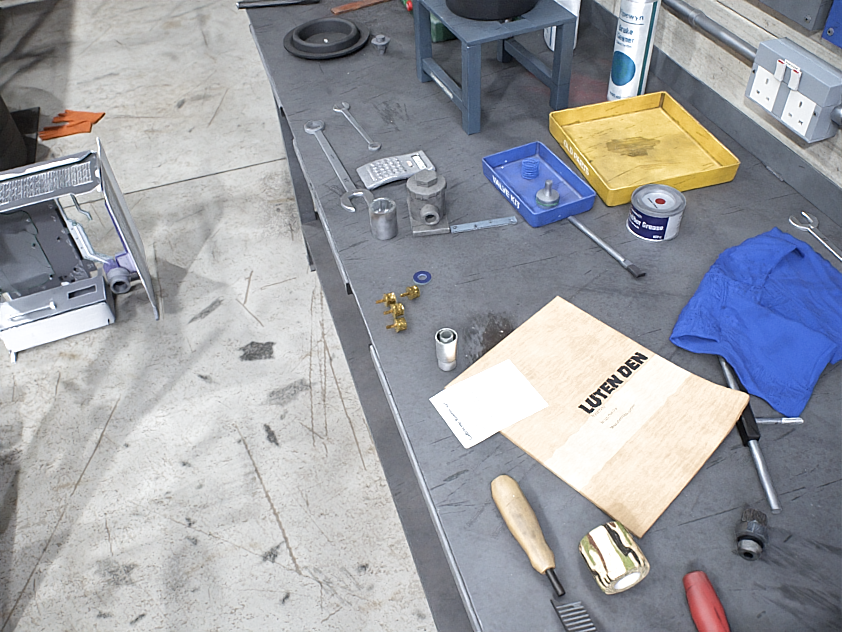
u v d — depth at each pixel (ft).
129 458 6.216
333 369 6.798
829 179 3.338
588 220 3.488
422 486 2.740
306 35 5.104
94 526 5.766
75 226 7.100
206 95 10.816
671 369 2.779
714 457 2.514
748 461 2.494
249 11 5.563
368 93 4.517
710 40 3.926
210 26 12.626
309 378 6.737
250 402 6.576
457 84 4.530
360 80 4.646
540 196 3.540
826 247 3.239
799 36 3.313
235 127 10.090
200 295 7.648
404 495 5.136
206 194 8.969
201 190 9.038
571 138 3.987
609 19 4.797
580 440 2.580
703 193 3.585
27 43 12.622
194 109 10.532
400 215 3.606
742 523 2.255
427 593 4.634
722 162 3.695
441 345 2.753
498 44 4.653
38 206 6.829
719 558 2.255
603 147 3.905
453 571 2.507
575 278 3.203
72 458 6.251
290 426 6.356
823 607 2.127
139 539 5.661
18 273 7.197
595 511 2.396
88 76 11.531
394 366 2.902
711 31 3.765
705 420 2.583
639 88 4.135
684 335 2.895
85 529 5.752
